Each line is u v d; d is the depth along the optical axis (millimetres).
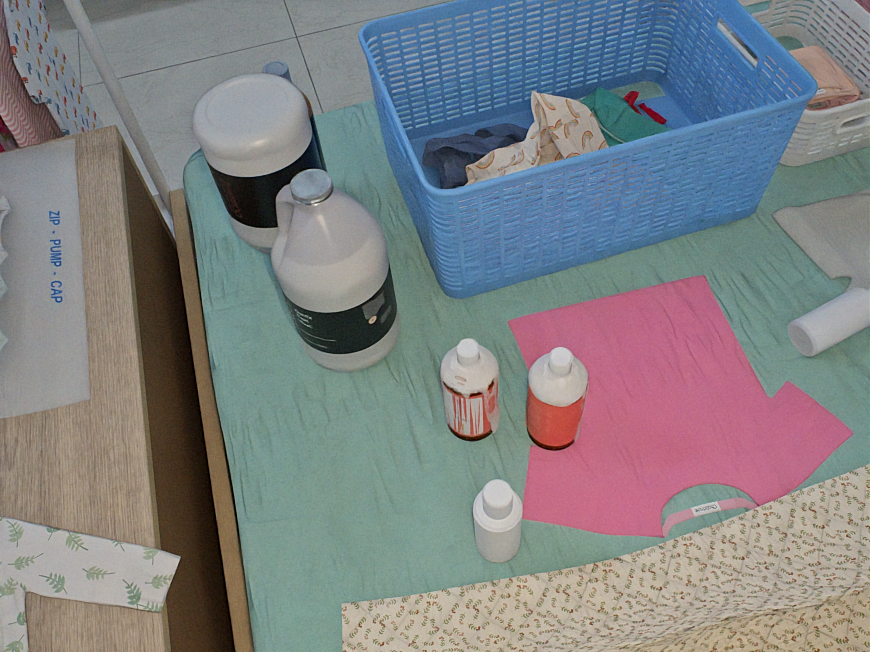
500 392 871
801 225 968
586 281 956
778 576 708
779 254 962
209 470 970
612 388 863
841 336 847
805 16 1180
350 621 727
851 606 707
